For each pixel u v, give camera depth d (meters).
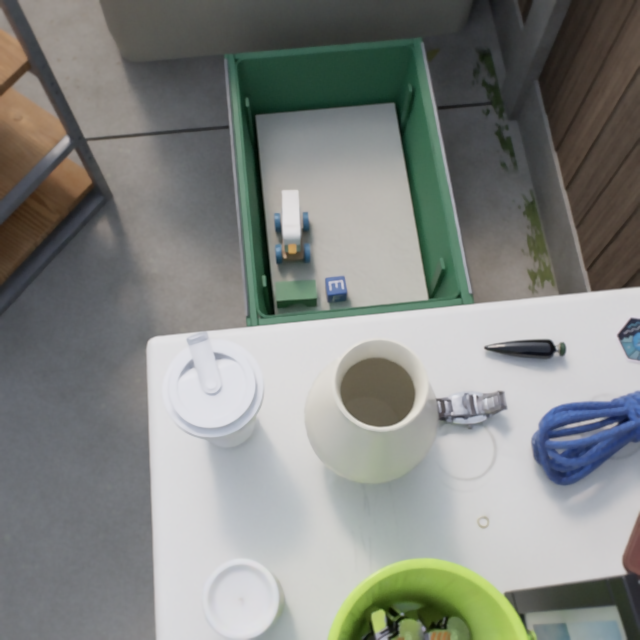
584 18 1.438
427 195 1.533
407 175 1.685
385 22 1.858
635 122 1.282
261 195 1.745
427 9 1.838
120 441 1.575
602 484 0.817
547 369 0.861
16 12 1.213
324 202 1.605
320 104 1.695
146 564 1.491
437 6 1.833
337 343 0.870
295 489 0.813
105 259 1.718
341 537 0.796
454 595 0.692
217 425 0.689
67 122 1.478
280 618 0.768
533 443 0.792
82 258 1.719
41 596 1.469
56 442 1.573
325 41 1.900
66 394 1.609
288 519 0.802
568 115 1.558
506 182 1.796
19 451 1.566
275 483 0.815
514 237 1.746
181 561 0.786
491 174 1.803
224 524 0.799
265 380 0.854
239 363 0.710
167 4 1.720
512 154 1.822
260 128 1.669
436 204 1.473
